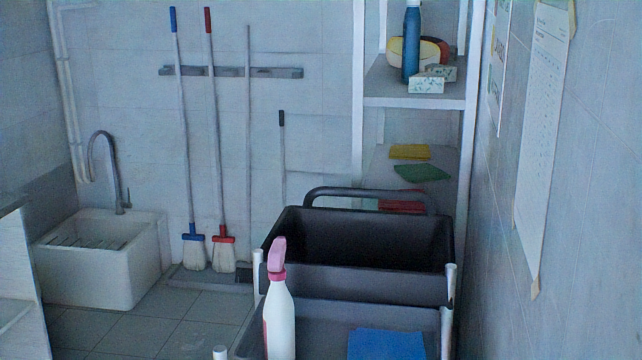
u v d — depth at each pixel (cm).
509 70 100.8
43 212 304.5
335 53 280.5
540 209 66.3
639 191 37.0
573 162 53.8
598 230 45.1
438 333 121.7
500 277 97.6
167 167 317.5
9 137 276.6
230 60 290.9
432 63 189.4
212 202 319.9
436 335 129.1
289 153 302.2
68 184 324.5
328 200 307.3
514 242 85.0
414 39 175.0
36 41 291.7
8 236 201.8
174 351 262.6
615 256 40.8
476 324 132.0
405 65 178.3
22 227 199.4
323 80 286.0
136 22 292.7
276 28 281.4
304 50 282.7
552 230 60.8
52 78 305.7
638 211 36.9
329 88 286.9
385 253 161.4
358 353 122.2
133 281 292.8
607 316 41.8
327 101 289.3
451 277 127.2
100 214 324.9
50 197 309.5
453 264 128.2
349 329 132.0
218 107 300.5
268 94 293.4
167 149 313.8
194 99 301.3
